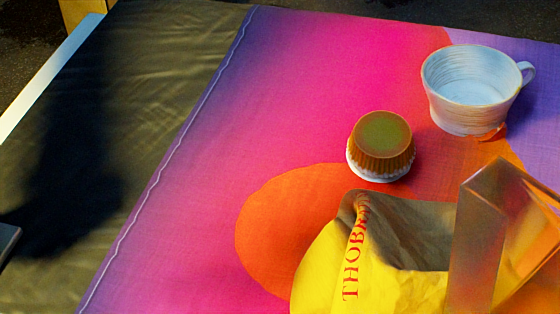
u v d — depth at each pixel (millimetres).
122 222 762
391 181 754
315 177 782
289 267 704
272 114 857
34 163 835
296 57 928
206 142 833
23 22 2498
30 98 925
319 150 810
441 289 607
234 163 807
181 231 746
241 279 698
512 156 780
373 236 638
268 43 951
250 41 957
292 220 744
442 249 689
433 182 763
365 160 738
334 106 858
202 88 903
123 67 946
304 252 715
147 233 747
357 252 624
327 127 834
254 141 828
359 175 760
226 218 753
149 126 862
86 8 1992
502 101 762
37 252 742
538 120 815
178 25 1002
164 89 908
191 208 766
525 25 2252
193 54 953
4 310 693
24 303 698
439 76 840
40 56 2343
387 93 867
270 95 881
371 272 615
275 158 807
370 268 616
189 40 975
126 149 838
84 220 768
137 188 794
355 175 780
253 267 707
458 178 764
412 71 891
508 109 792
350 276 619
